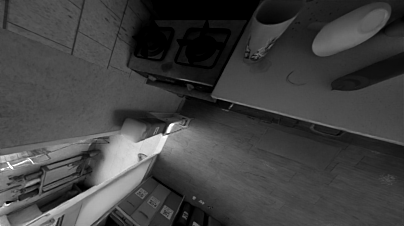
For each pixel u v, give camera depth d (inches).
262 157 39.86
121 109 22.30
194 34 13.80
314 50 8.14
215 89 11.64
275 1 5.88
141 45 17.00
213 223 44.47
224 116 44.41
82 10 11.48
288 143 36.87
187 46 14.10
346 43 6.78
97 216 36.41
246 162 41.84
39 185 54.65
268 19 6.96
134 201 42.04
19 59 9.89
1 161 37.51
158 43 15.41
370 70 6.41
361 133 7.95
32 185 53.36
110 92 18.60
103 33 13.84
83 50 13.03
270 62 9.81
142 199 43.73
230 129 43.68
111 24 14.09
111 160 70.87
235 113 42.87
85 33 12.48
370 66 6.69
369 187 30.56
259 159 40.23
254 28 6.36
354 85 6.81
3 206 48.76
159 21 15.68
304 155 35.42
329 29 6.92
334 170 33.05
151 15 17.94
